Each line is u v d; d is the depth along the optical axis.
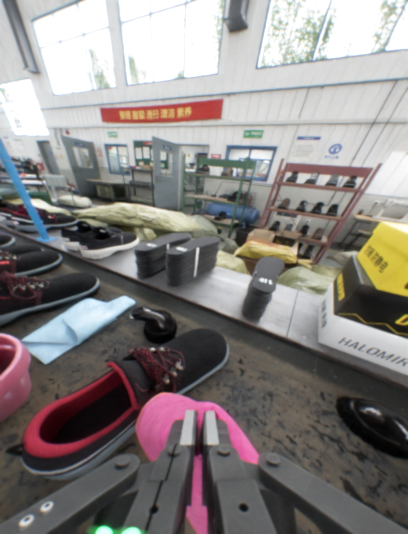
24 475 0.215
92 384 0.244
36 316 0.438
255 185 4.015
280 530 0.057
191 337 0.351
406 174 2.923
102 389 0.272
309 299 0.621
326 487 0.059
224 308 0.534
